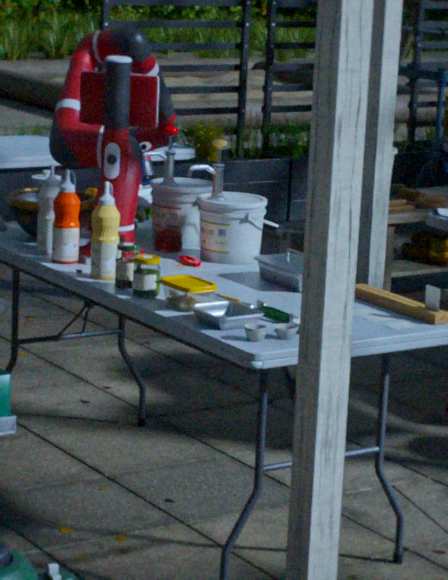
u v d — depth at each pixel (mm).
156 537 5254
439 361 7465
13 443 6071
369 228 7893
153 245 5789
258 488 4781
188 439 6216
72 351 7319
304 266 4172
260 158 10375
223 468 5920
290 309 4984
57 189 5496
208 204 5521
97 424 6338
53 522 5334
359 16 4007
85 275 5286
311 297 4159
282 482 5810
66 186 5388
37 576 2183
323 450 4213
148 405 6604
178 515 5450
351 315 4176
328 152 4057
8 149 7731
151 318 4893
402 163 10654
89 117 5498
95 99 5482
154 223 5826
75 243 5422
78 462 5905
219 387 6896
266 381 4719
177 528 5338
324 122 4061
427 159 10762
